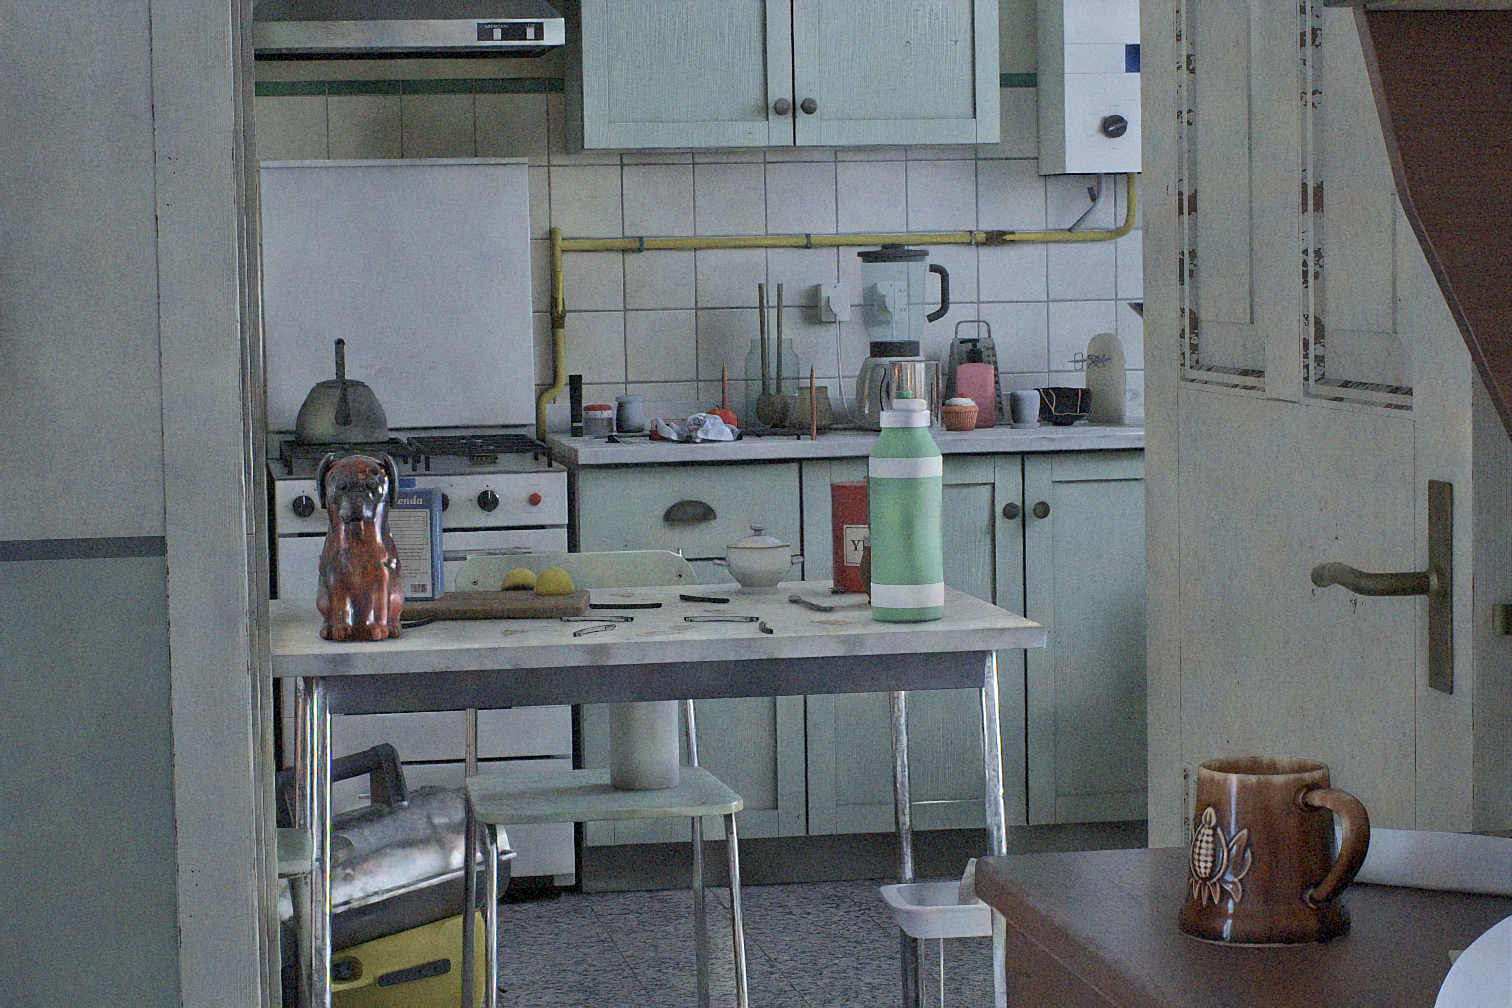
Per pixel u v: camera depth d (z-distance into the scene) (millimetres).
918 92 7007
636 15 6901
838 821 6792
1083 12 7108
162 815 3021
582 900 6708
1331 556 2605
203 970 3019
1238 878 1894
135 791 3016
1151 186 3083
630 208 7220
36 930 3010
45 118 2962
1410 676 2436
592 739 6699
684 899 6699
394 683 4413
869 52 6984
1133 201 7285
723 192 7251
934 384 6860
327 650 4370
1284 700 2734
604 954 6188
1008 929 2156
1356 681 2555
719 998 5806
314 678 4399
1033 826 6921
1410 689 2436
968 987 5854
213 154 2970
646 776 5171
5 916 3005
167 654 3012
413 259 7095
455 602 4763
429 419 7101
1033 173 7358
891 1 6984
